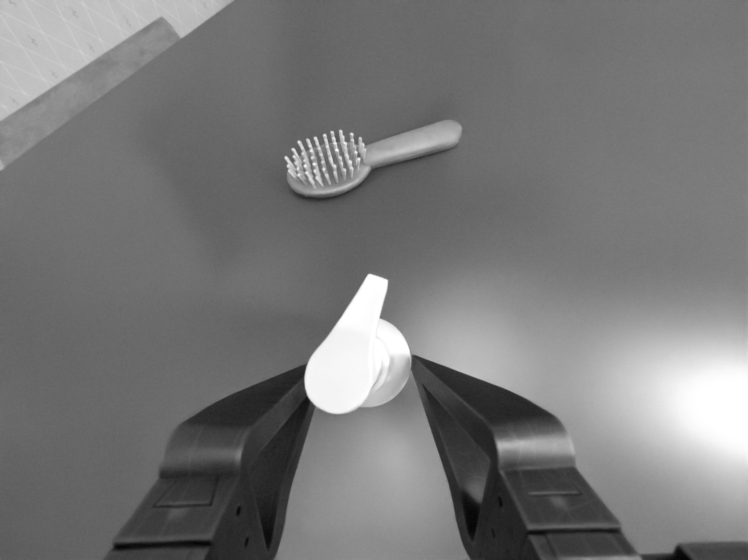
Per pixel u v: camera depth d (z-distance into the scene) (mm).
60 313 282
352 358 75
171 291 277
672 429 212
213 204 298
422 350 243
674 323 230
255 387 93
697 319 230
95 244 299
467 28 327
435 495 215
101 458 244
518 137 285
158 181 312
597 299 240
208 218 294
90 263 293
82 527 232
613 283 242
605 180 266
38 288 291
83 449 247
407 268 262
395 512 215
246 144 313
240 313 265
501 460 62
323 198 288
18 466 249
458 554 205
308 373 75
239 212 293
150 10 795
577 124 283
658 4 311
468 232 265
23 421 258
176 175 311
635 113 280
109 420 251
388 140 275
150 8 792
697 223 249
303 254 275
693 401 216
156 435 245
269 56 343
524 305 244
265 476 90
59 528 233
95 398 257
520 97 297
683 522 198
